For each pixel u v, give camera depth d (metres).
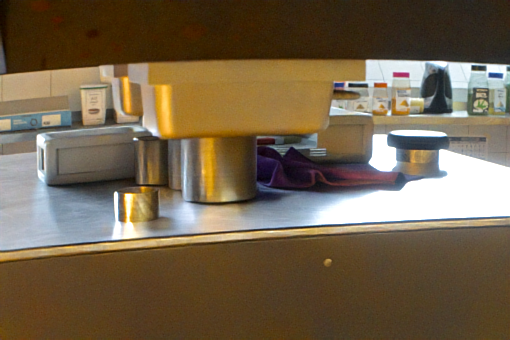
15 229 0.864
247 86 0.578
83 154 1.149
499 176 1.264
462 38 0.526
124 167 1.183
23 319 0.805
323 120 0.609
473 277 0.977
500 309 1.003
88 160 1.155
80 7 0.420
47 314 0.813
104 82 2.974
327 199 1.033
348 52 0.515
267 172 1.140
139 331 0.854
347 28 0.494
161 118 0.569
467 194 1.096
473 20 0.512
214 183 0.988
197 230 0.855
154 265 0.840
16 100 2.944
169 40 0.465
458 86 3.793
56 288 0.809
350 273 0.920
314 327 0.924
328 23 0.486
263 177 1.154
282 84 0.587
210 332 0.882
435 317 0.974
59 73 3.142
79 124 3.063
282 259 0.888
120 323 0.844
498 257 0.982
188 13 0.449
